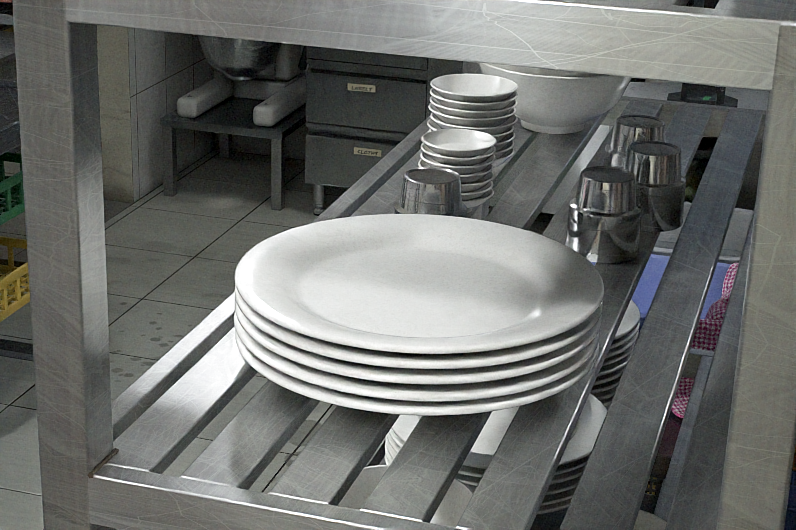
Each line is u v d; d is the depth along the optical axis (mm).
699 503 1065
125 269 5025
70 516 1093
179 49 5861
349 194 1679
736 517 940
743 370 907
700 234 1591
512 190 1710
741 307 1406
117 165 5620
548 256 1307
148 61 5614
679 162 1589
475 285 1267
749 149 1891
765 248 878
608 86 1869
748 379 908
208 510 1057
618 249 1499
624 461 1120
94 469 1081
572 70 878
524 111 1894
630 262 1507
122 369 4305
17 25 973
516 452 1128
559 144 1887
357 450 1123
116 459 1100
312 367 1142
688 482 1093
